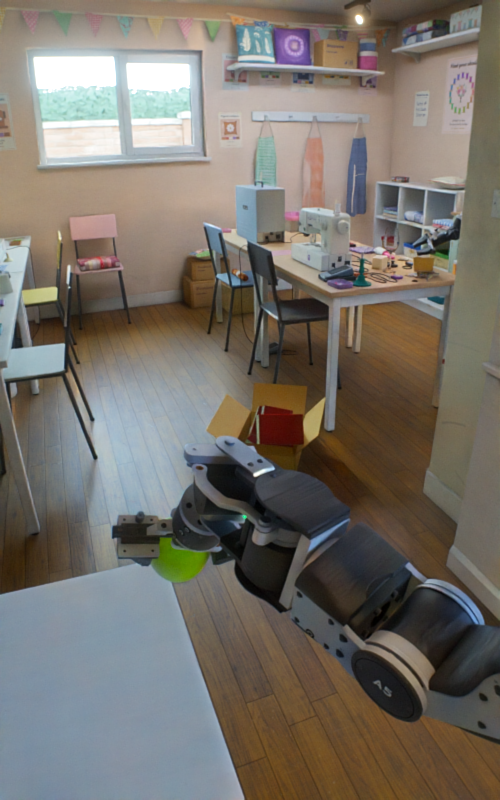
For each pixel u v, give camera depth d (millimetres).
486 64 1533
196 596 1727
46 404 3036
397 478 2332
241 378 3340
